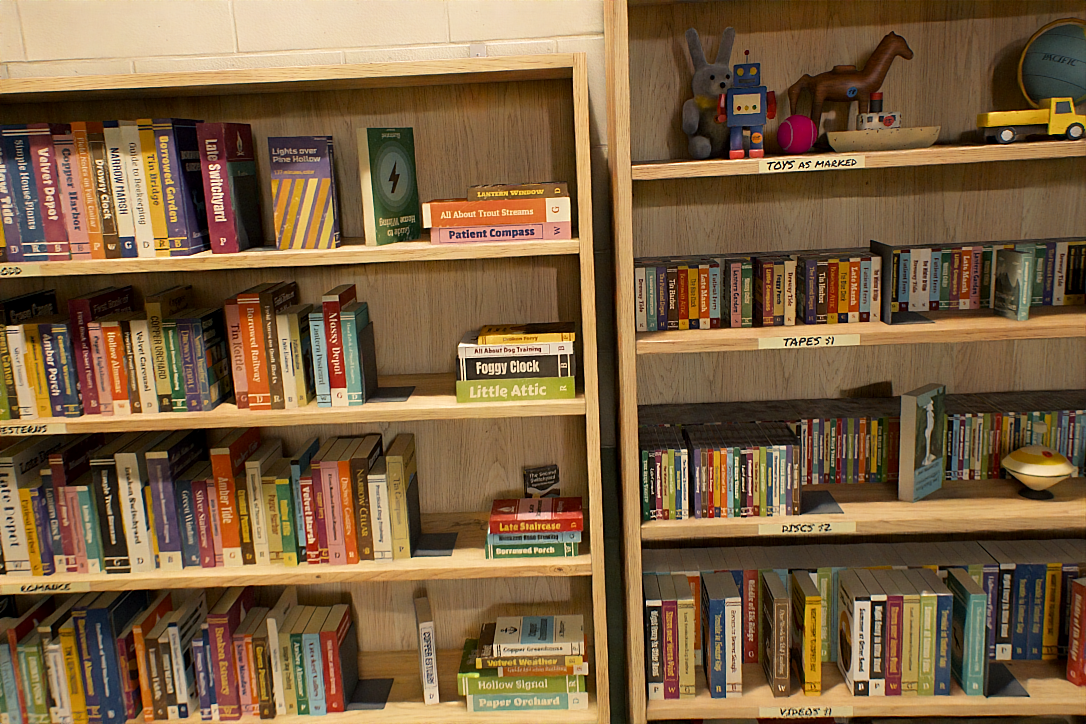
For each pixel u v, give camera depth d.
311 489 1.799
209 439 2.042
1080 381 1.951
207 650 1.876
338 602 2.112
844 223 1.900
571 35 1.869
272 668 1.892
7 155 1.687
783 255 1.732
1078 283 1.723
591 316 1.671
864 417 1.802
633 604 1.697
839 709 1.730
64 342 1.747
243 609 1.942
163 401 1.778
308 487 1.799
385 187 1.727
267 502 1.817
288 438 2.035
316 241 1.708
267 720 1.895
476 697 1.879
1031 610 1.829
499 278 1.947
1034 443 1.800
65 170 1.689
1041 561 1.818
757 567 1.842
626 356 1.603
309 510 1.808
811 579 1.784
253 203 1.798
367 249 1.674
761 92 1.579
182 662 1.895
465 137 1.890
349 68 1.597
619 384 1.764
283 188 1.696
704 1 1.812
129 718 1.926
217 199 1.693
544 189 1.664
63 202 1.702
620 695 2.167
